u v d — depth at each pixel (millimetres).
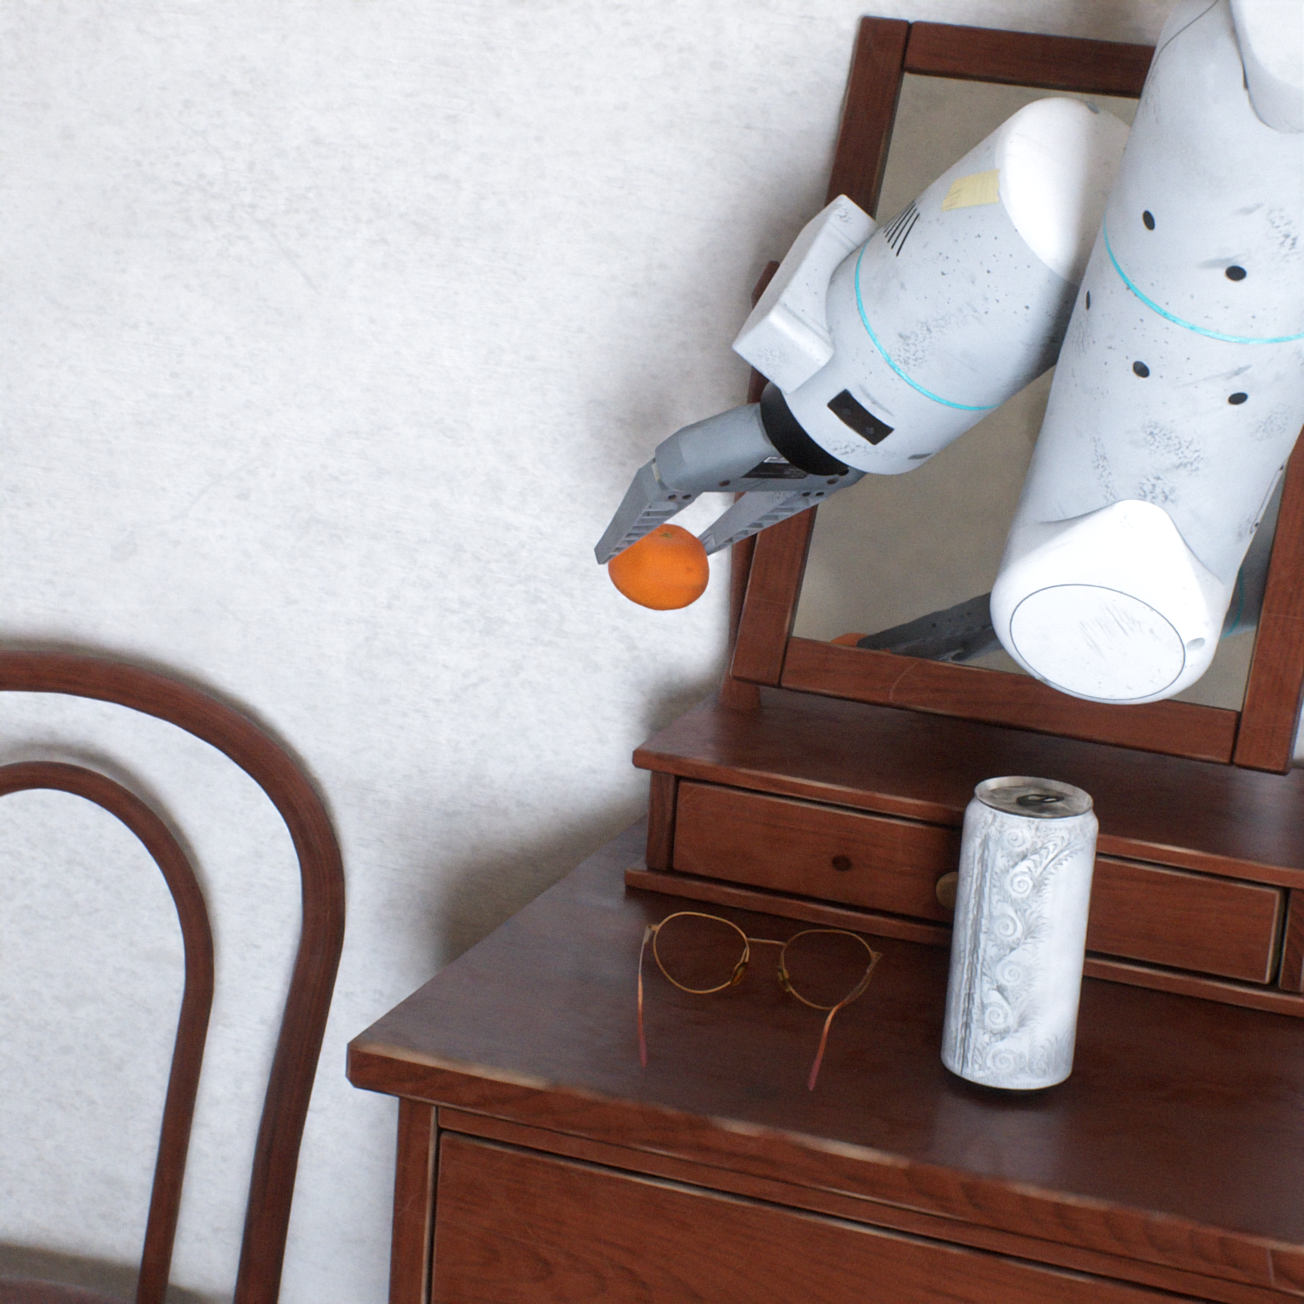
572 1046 1755
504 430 2185
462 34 2132
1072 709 1914
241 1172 2389
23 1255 2472
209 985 2269
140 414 2276
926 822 1916
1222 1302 1642
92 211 2253
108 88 2228
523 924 1918
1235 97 1248
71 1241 2454
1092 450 1419
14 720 2367
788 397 1617
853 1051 1774
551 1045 1755
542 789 2236
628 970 1862
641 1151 1729
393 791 2275
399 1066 1738
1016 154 1489
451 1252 1783
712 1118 1685
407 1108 1772
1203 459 1396
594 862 2024
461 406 2192
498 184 2147
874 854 1928
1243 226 1289
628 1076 1723
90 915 2383
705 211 2103
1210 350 1344
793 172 2077
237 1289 2243
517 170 2140
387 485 2224
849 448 1613
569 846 2238
